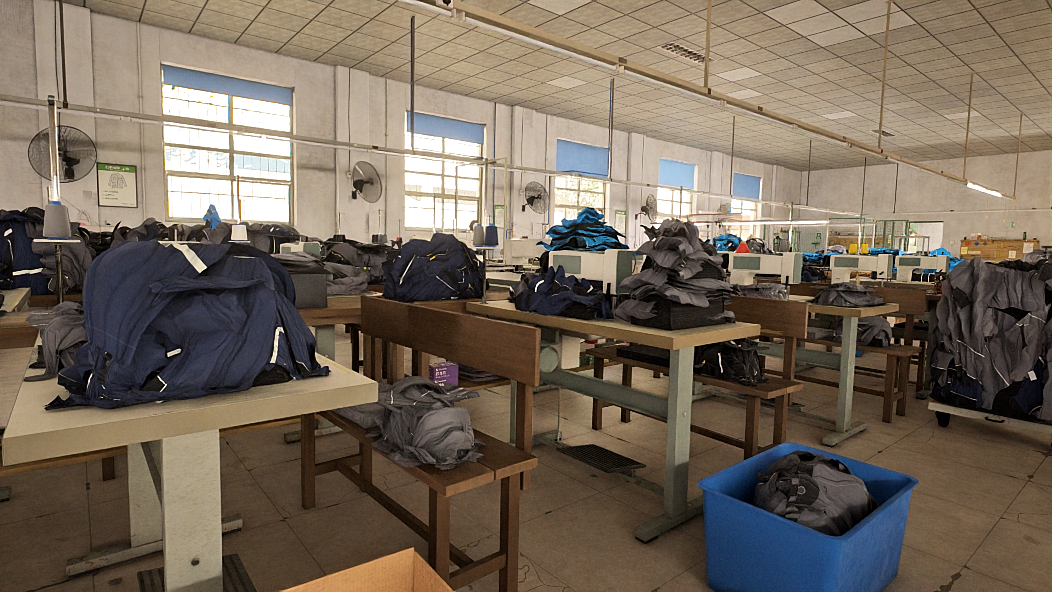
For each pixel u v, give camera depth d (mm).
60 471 2413
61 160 6880
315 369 1152
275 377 1080
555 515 2115
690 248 1900
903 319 7650
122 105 7682
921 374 4104
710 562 1667
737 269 3493
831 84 9909
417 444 1464
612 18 7255
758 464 1899
